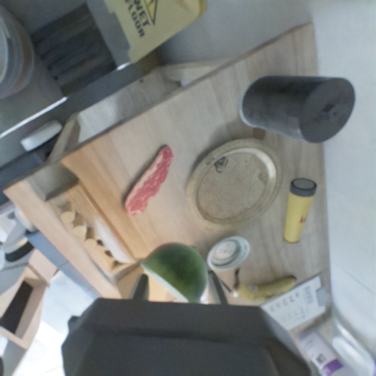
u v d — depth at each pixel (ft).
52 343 6.275
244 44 1.635
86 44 3.388
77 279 1.771
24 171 3.477
